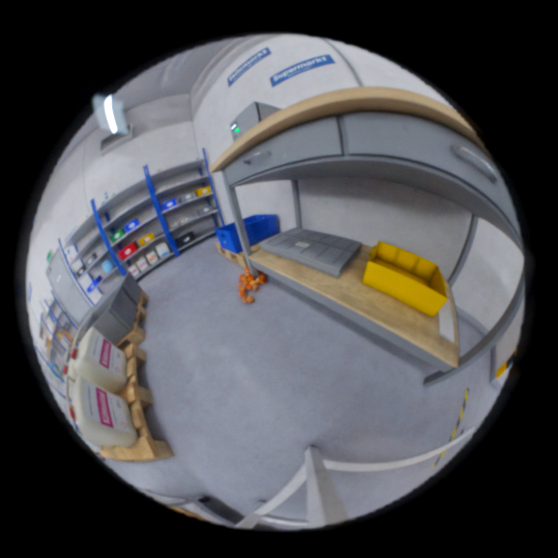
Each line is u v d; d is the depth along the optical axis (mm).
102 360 196
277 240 900
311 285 581
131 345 500
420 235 491
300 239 849
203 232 2742
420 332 275
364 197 676
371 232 787
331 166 303
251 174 430
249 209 1748
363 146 143
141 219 1643
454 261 319
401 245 643
